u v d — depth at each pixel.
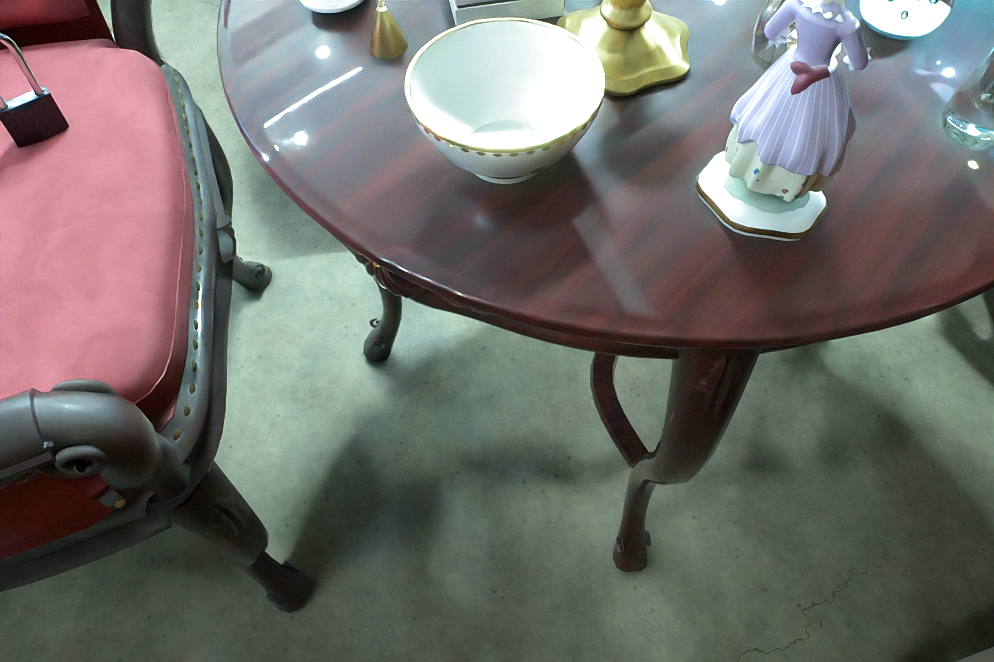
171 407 0.645
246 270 1.201
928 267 0.482
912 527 1.006
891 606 0.952
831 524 1.011
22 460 0.461
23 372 0.591
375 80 0.593
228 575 0.995
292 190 0.539
